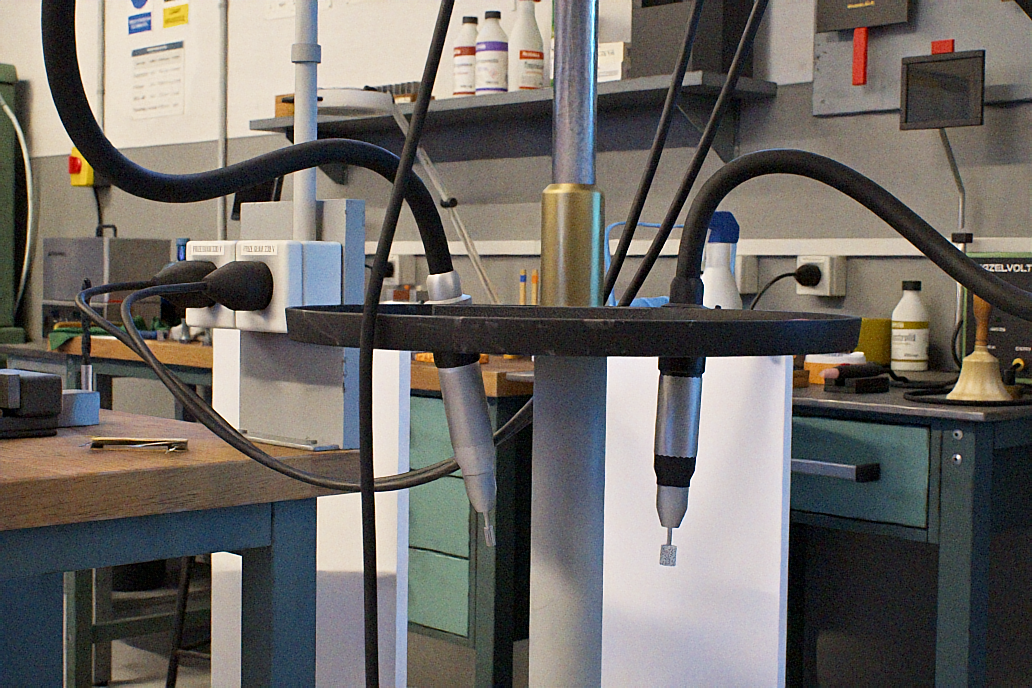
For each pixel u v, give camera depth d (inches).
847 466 76.46
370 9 150.08
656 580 77.29
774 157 36.74
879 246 107.99
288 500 48.65
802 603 111.69
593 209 31.06
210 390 172.28
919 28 105.40
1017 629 101.70
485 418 38.17
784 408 69.24
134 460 45.37
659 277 123.79
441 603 101.35
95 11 189.49
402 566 59.37
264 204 51.68
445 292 37.52
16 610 58.33
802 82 113.30
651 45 113.22
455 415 37.99
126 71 184.31
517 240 135.69
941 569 74.33
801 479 80.21
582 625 31.28
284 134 160.95
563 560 31.17
